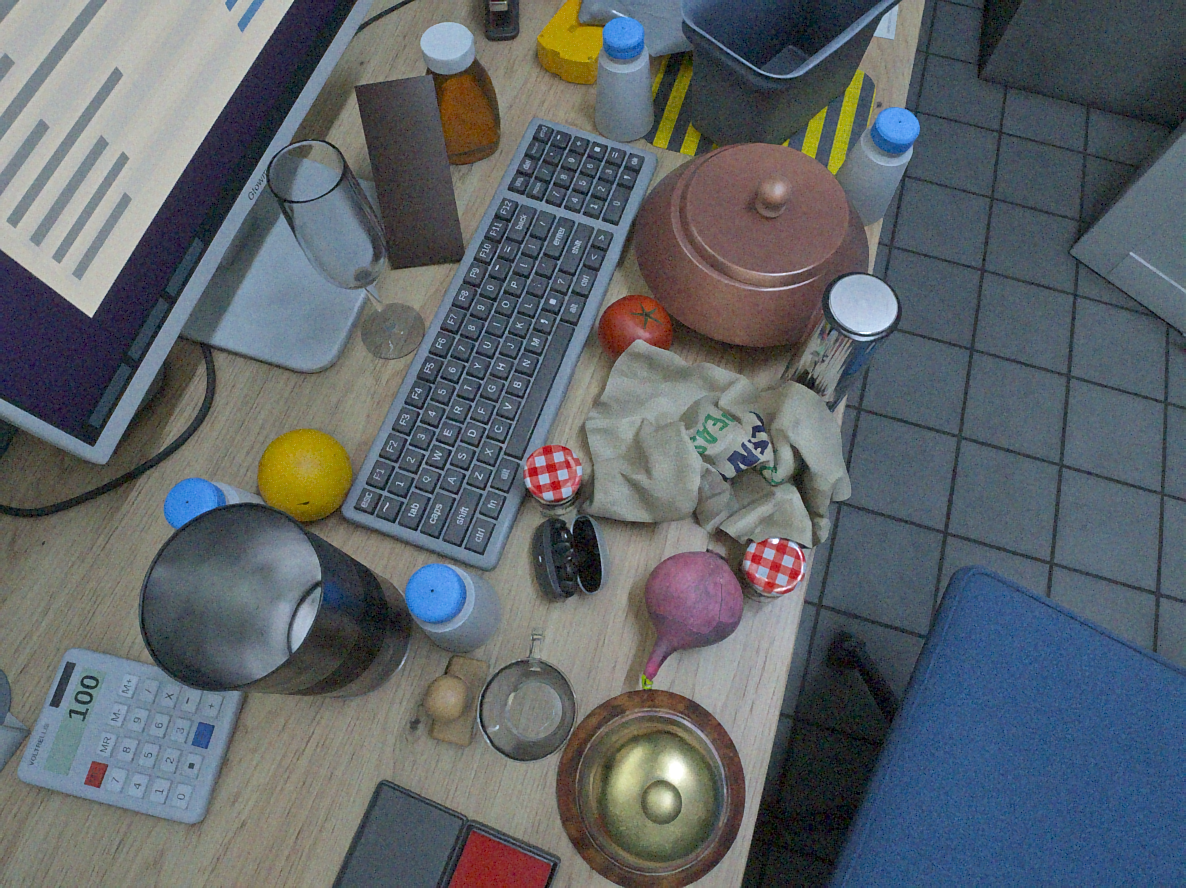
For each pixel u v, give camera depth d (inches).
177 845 20.67
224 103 20.26
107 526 24.00
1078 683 32.41
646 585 21.57
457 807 21.04
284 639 22.38
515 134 29.66
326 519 24.07
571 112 30.05
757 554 21.41
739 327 23.99
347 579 17.26
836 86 28.96
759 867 45.91
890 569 52.53
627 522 23.99
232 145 20.98
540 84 30.60
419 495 23.40
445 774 21.35
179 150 19.20
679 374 24.82
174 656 15.75
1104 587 51.95
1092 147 65.99
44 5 14.76
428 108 25.36
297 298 26.47
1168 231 54.29
